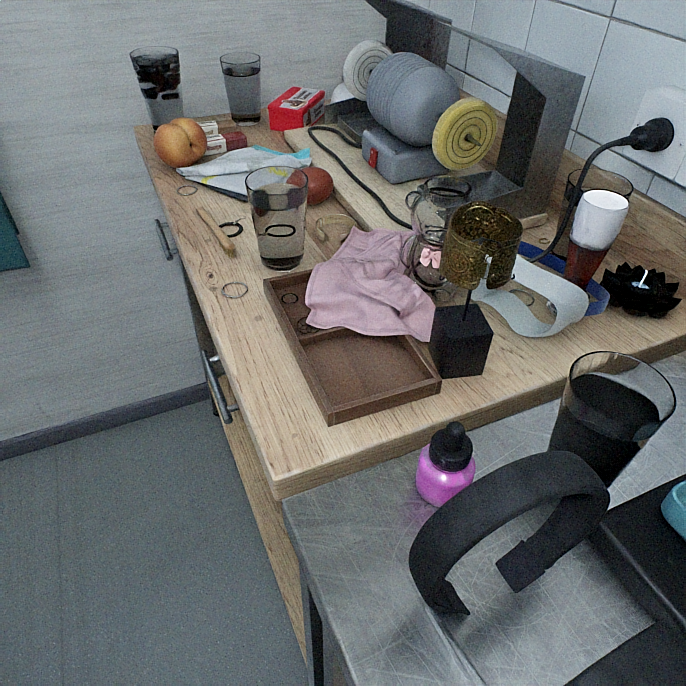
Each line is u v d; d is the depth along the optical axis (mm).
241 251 787
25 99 1055
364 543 462
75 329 1416
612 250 803
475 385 599
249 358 625
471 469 473
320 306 669
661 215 715
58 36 1014
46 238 1239
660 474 517
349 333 648
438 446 460
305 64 1229
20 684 1162
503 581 440
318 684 1017
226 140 1022
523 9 861
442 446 460
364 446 537
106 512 1461
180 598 1298
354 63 948
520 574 433
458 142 761
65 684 1163
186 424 1684
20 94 1047
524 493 321
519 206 805
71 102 1090
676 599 398
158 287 1437
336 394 577
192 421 1693
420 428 556
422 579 352
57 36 1013
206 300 702
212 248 792
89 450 1607
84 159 1166
